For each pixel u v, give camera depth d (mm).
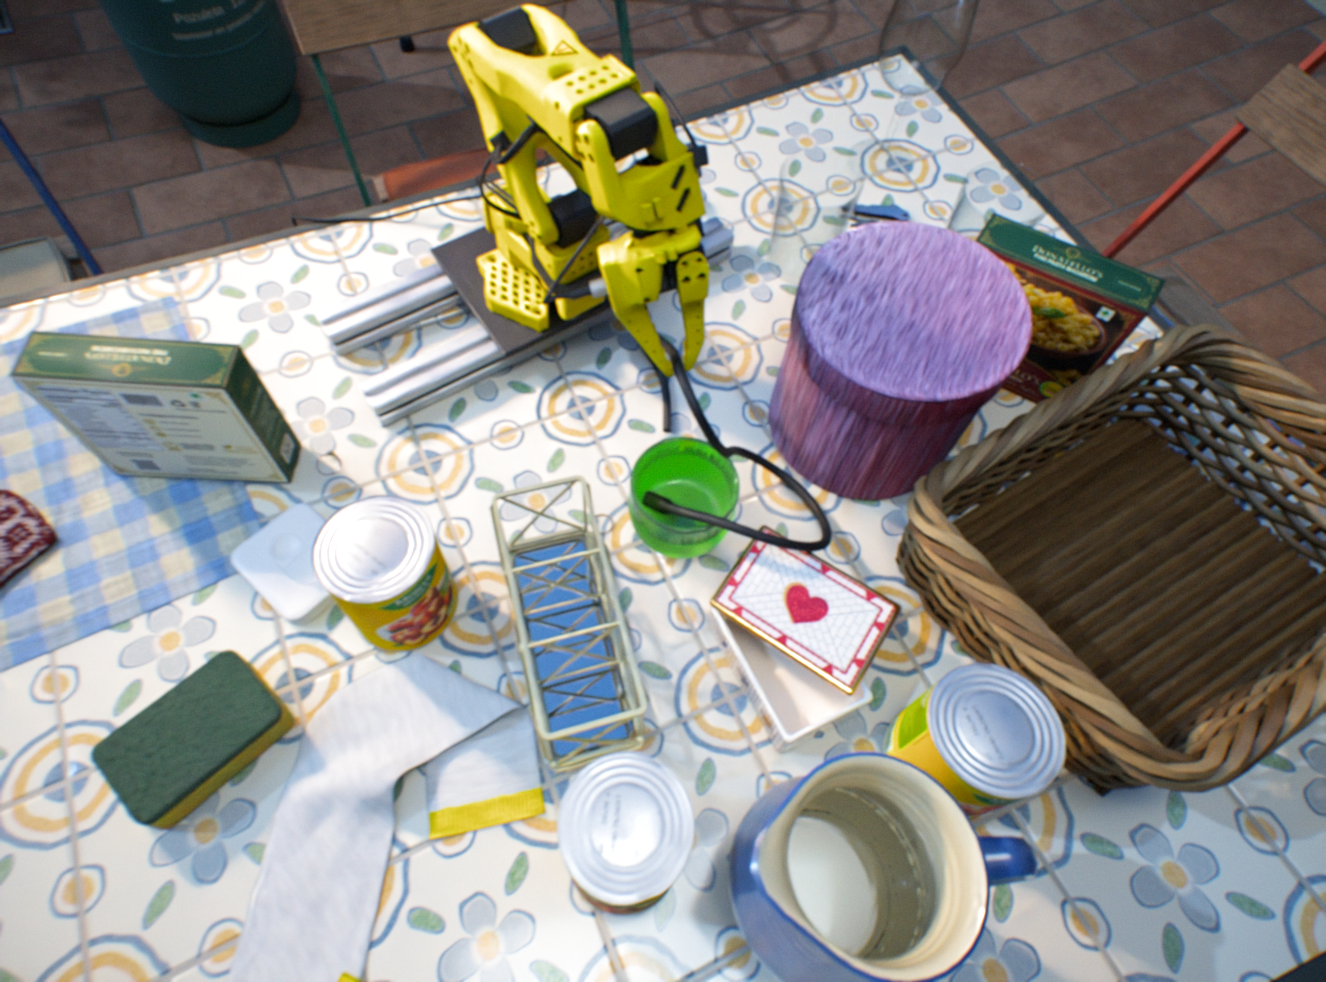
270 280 796
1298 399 632
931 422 594
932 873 450
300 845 566
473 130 1985
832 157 896
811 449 672
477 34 558
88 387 587
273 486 693
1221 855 583
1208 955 556
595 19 2187
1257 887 575
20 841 569
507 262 745
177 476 690
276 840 567
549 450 717
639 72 2097
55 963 538
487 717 594
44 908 551
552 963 539
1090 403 634
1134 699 621
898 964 399
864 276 619
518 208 626
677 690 621
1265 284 1807
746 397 748
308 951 538
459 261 767
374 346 764
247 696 580
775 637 599
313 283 796
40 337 595
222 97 1795
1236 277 1815
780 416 695
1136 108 2059
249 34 1741
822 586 618
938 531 570
